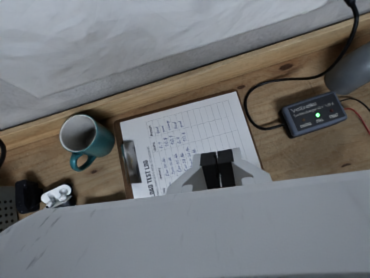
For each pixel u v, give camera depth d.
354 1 0.326
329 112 0.454
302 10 0.187
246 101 0.510
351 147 0.478
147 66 0.412
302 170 0.473
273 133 0.496
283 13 0.183
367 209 0.065
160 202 0.089
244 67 0.495
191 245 0.068
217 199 0.083
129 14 0.136
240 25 0.180
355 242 0.057
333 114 0.452
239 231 0.068
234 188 0.087
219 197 0.084
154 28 0.154
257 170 0.106
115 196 0.484
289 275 0.054
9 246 0.087
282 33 0.448
